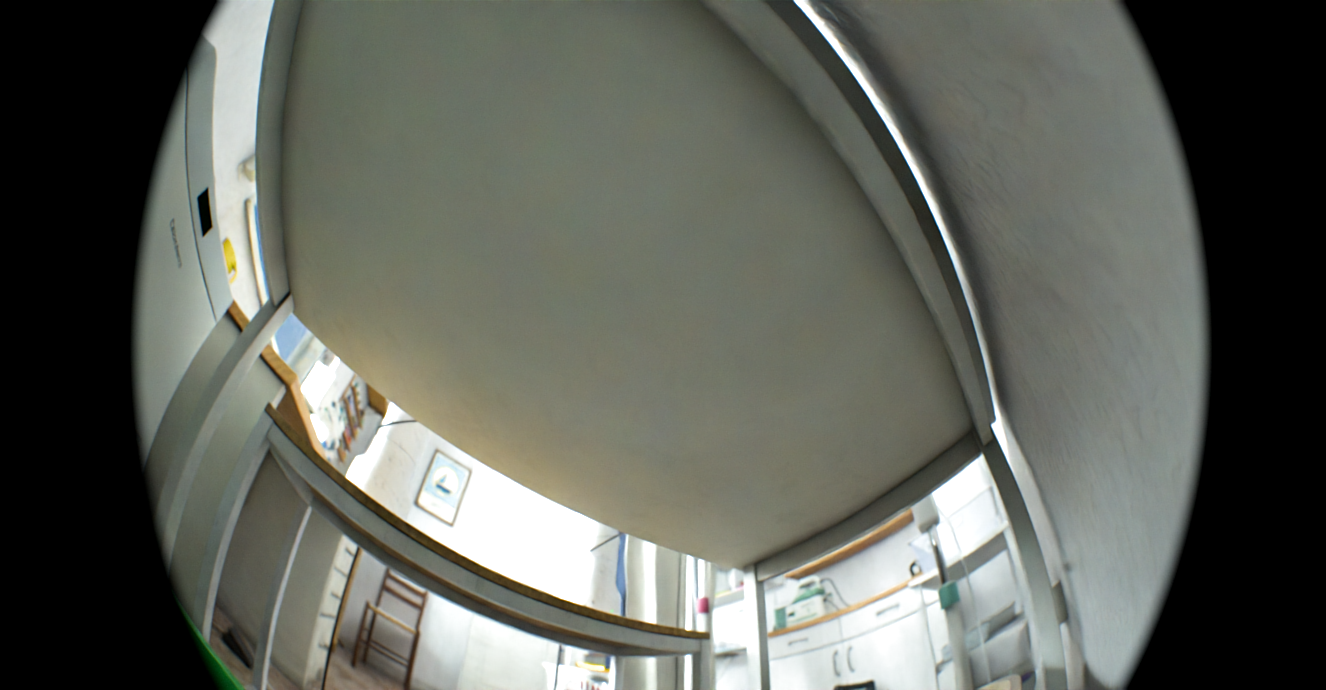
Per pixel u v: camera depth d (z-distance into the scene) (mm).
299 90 140
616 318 311
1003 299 190
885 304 288
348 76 156
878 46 137
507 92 195
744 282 285
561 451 442
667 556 1217
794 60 151
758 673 514
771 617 2396
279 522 558
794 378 347
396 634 1497
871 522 510
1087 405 90
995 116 81
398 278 286
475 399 391
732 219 253
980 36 57
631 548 1147
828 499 509
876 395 361
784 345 322
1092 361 76
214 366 186
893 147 204
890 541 1906
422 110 193
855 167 191
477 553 2383
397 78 172
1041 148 61
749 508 519
